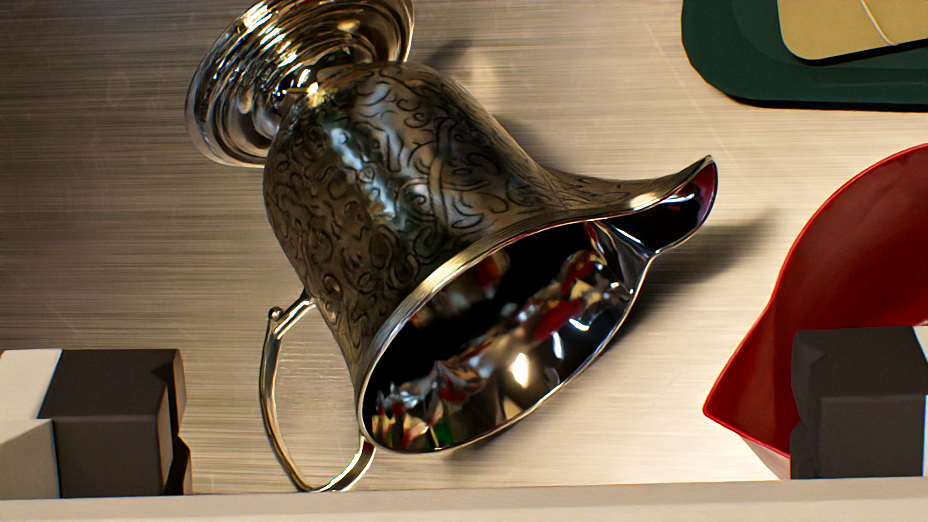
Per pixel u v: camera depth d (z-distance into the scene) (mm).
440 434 566
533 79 600
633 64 593
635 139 587
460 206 525
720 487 159
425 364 573
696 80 587
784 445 520
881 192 474
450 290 583
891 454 194
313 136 546
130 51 639
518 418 573
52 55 647
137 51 639
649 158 585
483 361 576
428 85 551
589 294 567
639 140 587
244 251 612
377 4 576
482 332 578
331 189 539
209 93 567
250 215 614
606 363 573
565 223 519
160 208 623
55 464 194
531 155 595
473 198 526
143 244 621
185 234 618
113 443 194
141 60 638
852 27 566
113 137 633
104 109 637
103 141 634
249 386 600
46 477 193
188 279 614
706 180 543
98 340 617
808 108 576
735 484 159
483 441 577
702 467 558
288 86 571
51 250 629
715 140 581
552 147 594
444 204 526
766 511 154
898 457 194
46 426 192
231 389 602
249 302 607
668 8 595
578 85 596
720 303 568
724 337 566
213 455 598
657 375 568
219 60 563
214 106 571
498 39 607
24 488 191
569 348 573
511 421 573
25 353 206
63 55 646
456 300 582
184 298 613
